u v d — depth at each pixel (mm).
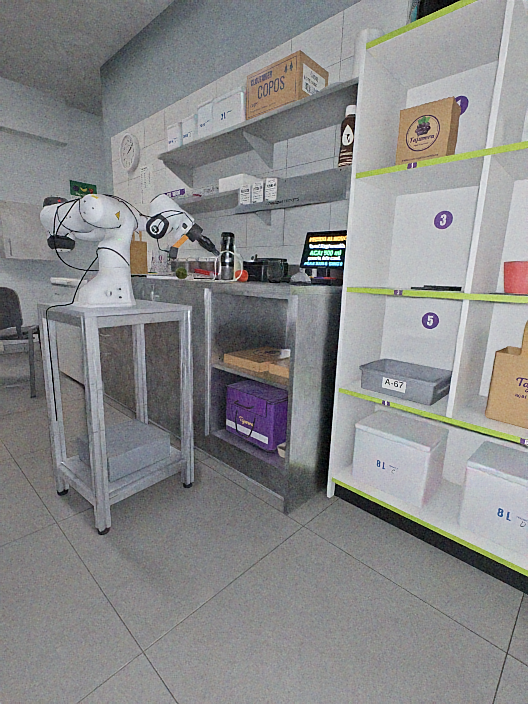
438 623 992
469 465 1189
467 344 1144
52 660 867
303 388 1357
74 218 1294
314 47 1704
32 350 2611
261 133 1807
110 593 1051
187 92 2391
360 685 835
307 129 1739
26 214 3663
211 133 1980
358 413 1600
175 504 1464
